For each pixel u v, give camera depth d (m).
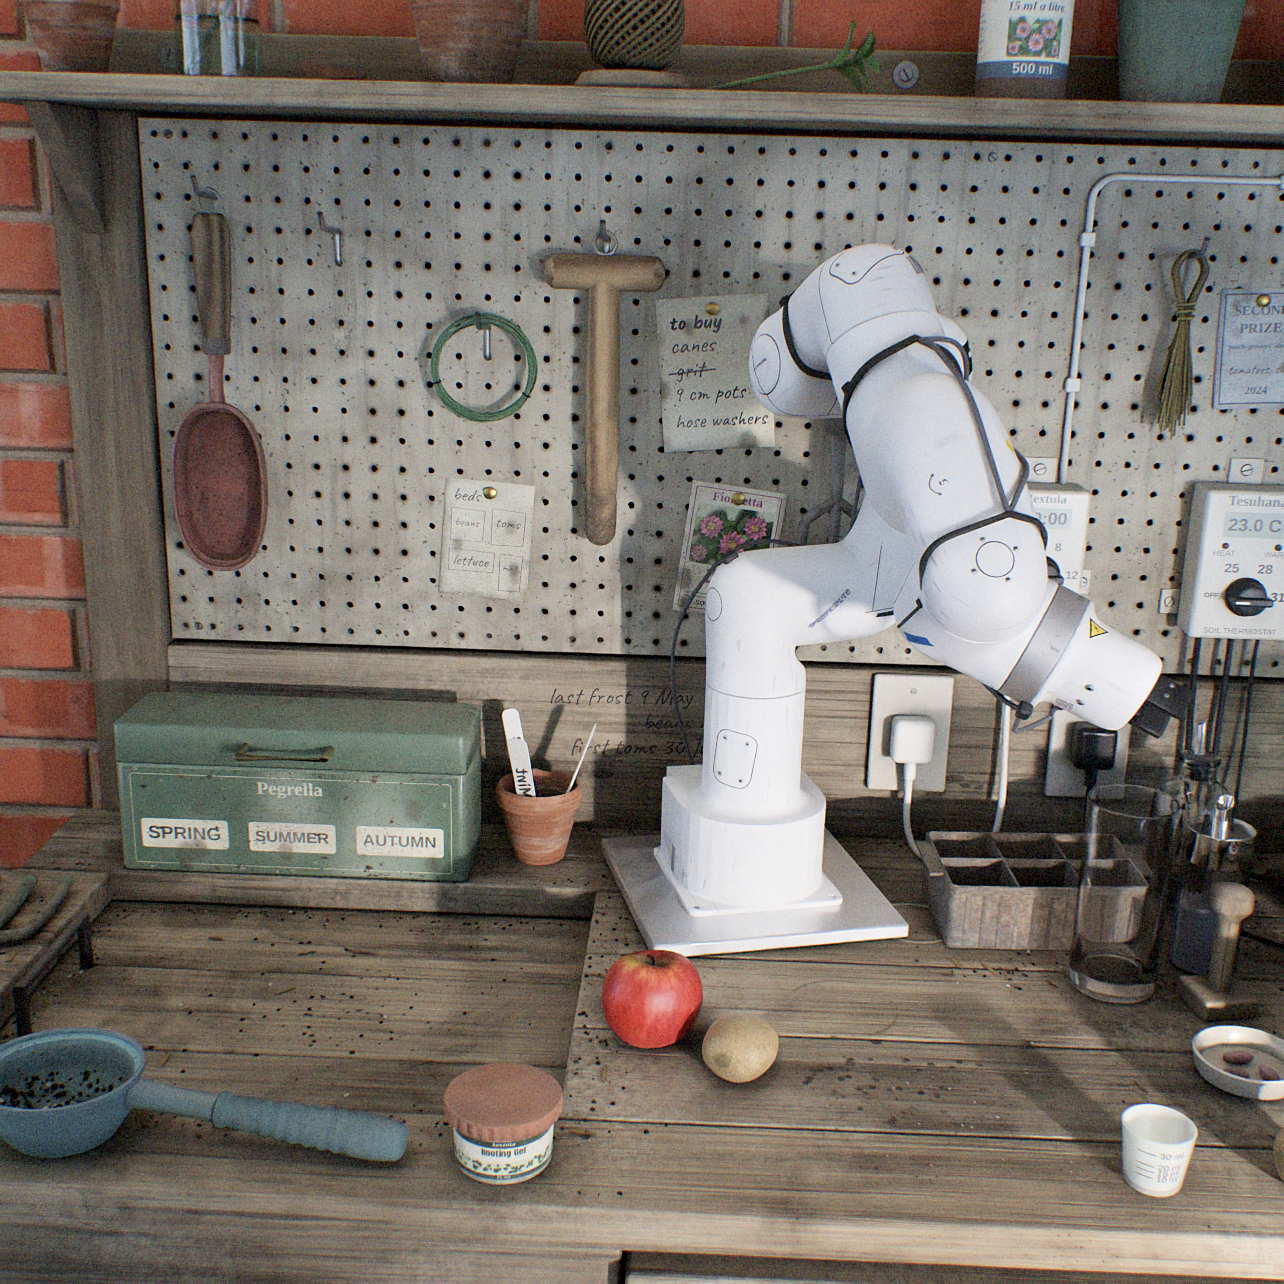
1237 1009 1.084
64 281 1.268
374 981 1.165
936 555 0.879
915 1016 1.079
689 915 1.193
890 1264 0.903
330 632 1.360
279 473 1.320
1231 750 1.354
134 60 1.248
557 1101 0.887
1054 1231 0.856
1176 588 1.324
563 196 1.247
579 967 1.196
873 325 0.968
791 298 1.046
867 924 1.187
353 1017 1.113
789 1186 0.887
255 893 1.276
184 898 1.279
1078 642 0.904
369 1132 0.886
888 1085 0.993
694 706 1.358
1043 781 1.368
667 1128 0.939
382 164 1.244
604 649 1.357
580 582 1.340
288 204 1.255
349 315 1.280
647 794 1.383
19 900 1.196
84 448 1.308
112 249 1.260
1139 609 1.331
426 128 1.235
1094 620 0.914
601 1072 0.998
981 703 1.348
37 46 1.169
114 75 1.117
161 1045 1.069
